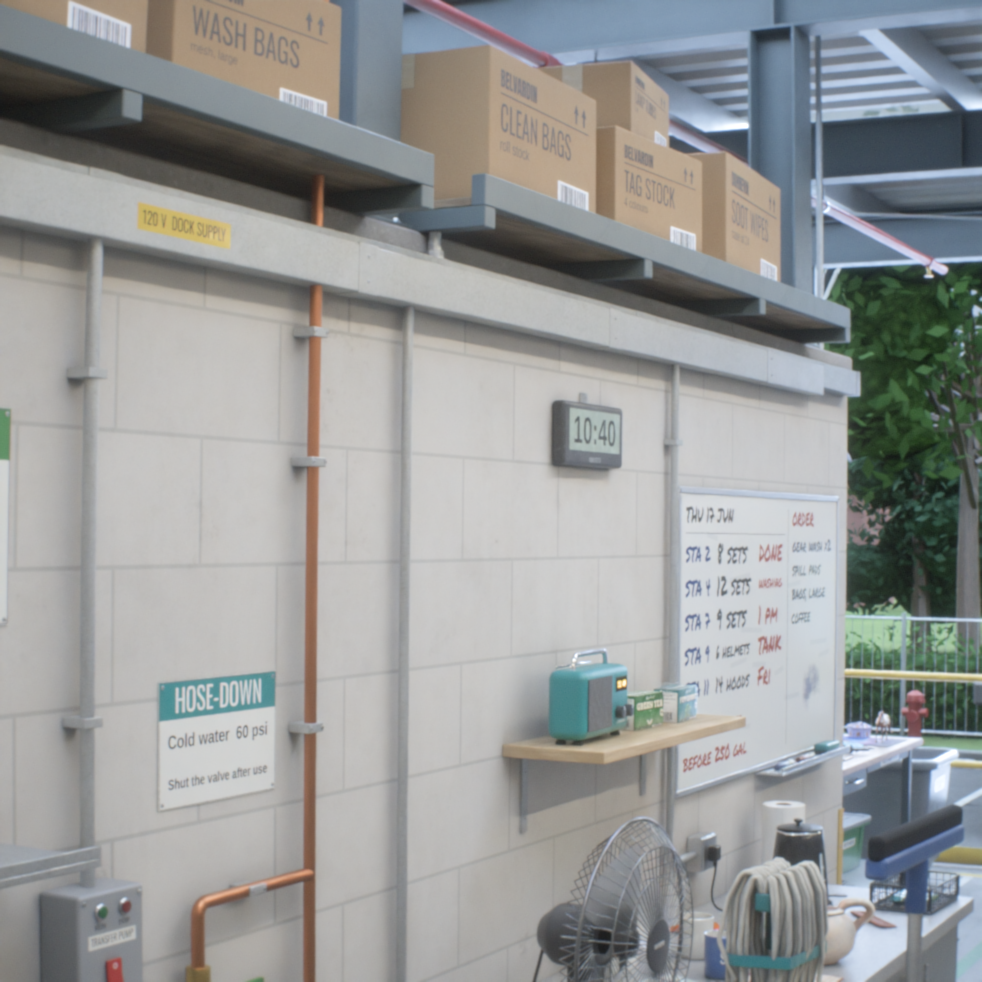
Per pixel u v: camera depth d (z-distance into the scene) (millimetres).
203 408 2756
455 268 3329
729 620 4668
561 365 3834
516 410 3656
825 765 5422
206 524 2764
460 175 3369
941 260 9835
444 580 3403
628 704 3776
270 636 2912
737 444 4749
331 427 3066
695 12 5481
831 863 5489
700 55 7335
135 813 2612
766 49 5366
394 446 3245
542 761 3762
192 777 2728
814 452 5310
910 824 2576
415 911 3311
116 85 2345
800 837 4405
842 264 10080
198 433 2745
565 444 3782
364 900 3158
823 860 4427
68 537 2487
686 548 4411
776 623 4986
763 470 4924
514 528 3649
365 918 3161
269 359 2907
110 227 2478
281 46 2776
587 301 3826
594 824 3987
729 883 4722
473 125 3358
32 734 2421
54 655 2461
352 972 3123
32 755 2421
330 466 3064
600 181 3870
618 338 3956
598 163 3873
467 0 5878
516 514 3657
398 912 3224
